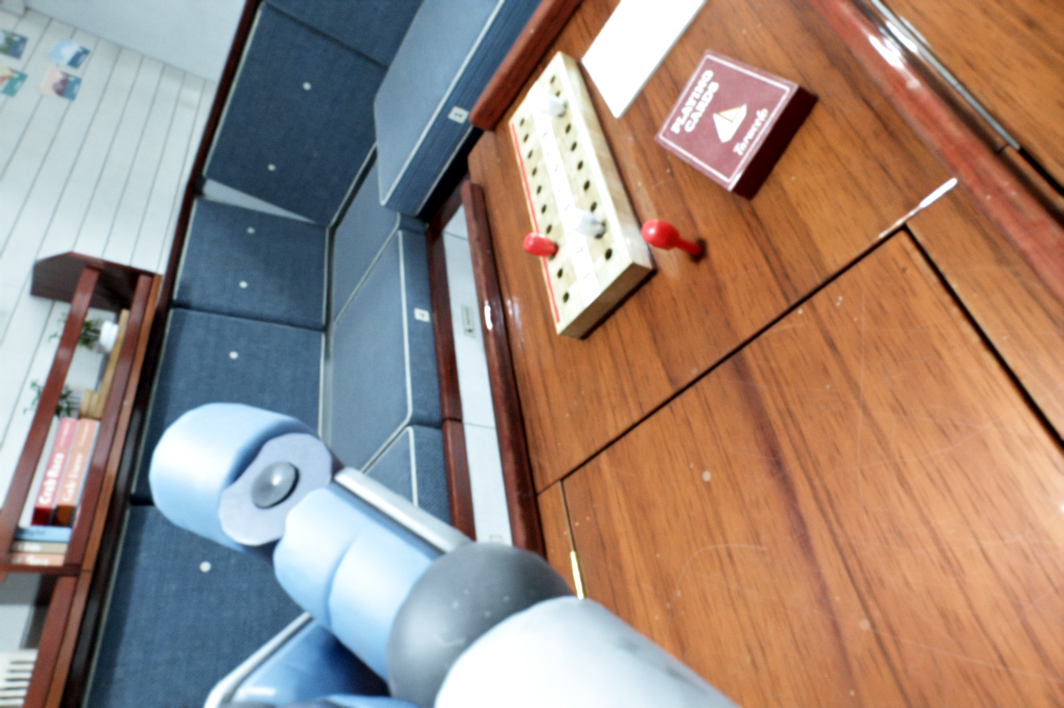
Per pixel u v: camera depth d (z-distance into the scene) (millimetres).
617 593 408
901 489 282
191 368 1823
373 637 61
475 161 748
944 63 311
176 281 1986
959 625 253
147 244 2066
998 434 257
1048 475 241
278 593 1573
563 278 497
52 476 1415
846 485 303
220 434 81
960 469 265
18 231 1860
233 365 1885
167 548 1527
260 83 1935
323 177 2193
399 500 70
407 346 1558
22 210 1905
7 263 1790
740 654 327
